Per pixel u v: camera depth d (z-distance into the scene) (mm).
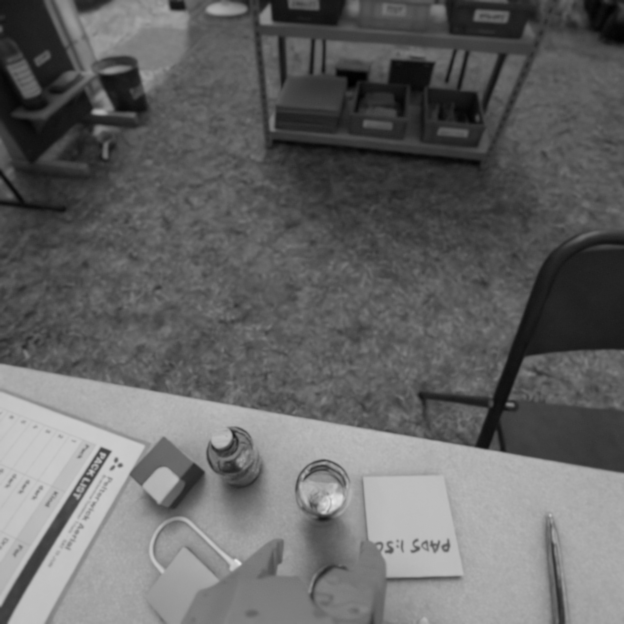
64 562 299
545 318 519
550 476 343
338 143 1937
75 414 374
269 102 2354
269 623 106
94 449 353
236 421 372
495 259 1530
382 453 354
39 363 1214
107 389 391
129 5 3578
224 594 127
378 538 307
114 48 2895
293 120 1904
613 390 1183
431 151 1883
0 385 392
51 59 1829
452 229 1638
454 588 293
